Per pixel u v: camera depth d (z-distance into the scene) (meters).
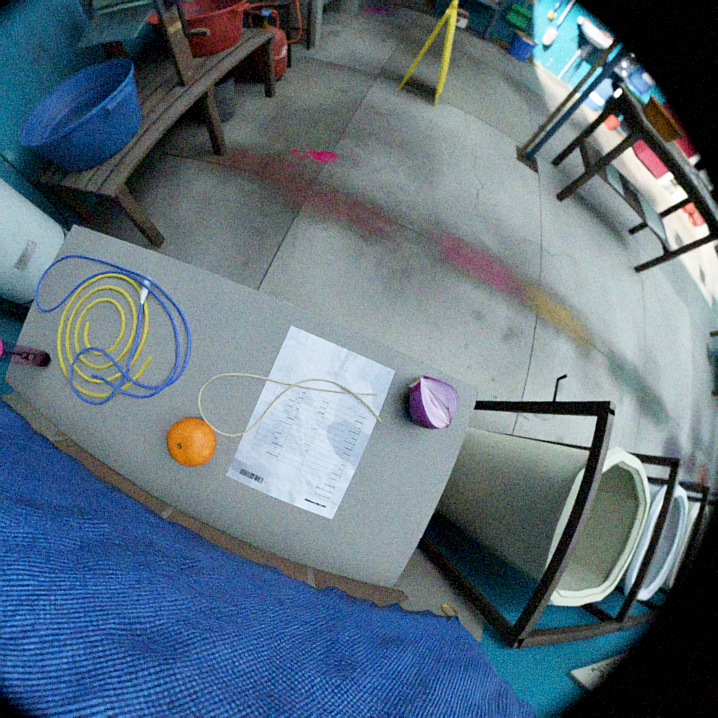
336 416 0.372
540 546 0.285
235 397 0.376
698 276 1.127
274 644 0.139
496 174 1.144
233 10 0.612
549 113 1.311
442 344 0.996
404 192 1.103
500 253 1.062
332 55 1.310
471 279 1.039
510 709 0.079
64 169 0.689
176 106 0.720
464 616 0.272
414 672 0.138
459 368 0.982
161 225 1.076
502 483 0.430
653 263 0.915
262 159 1.129
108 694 0.057
